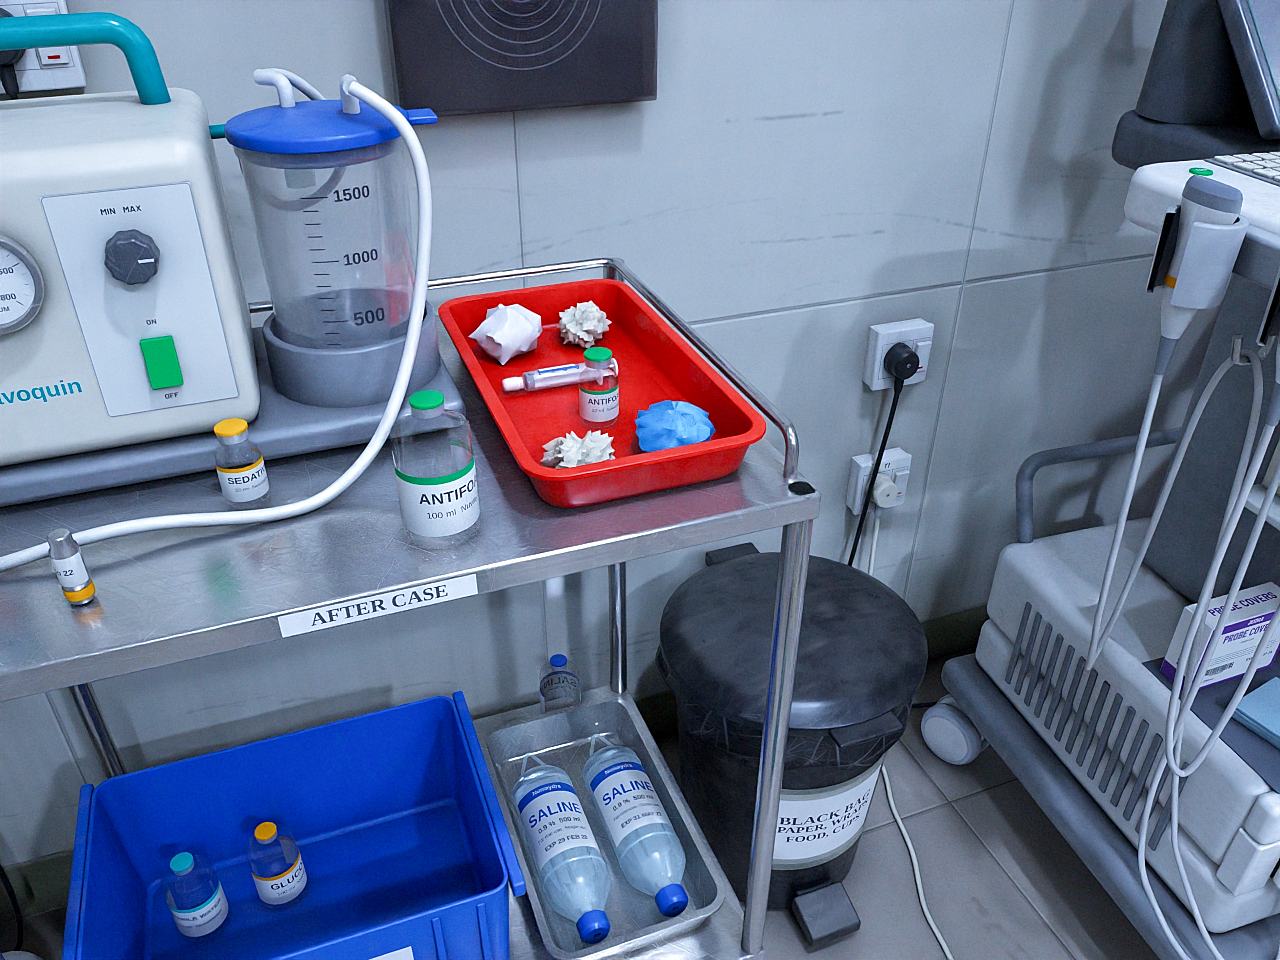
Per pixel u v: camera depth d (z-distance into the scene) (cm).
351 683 128.6
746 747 110.4
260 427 71.3
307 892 103.8
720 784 119.1
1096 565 128.8
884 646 114.1
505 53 94.2
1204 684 108.7
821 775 113.5
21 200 58.0
